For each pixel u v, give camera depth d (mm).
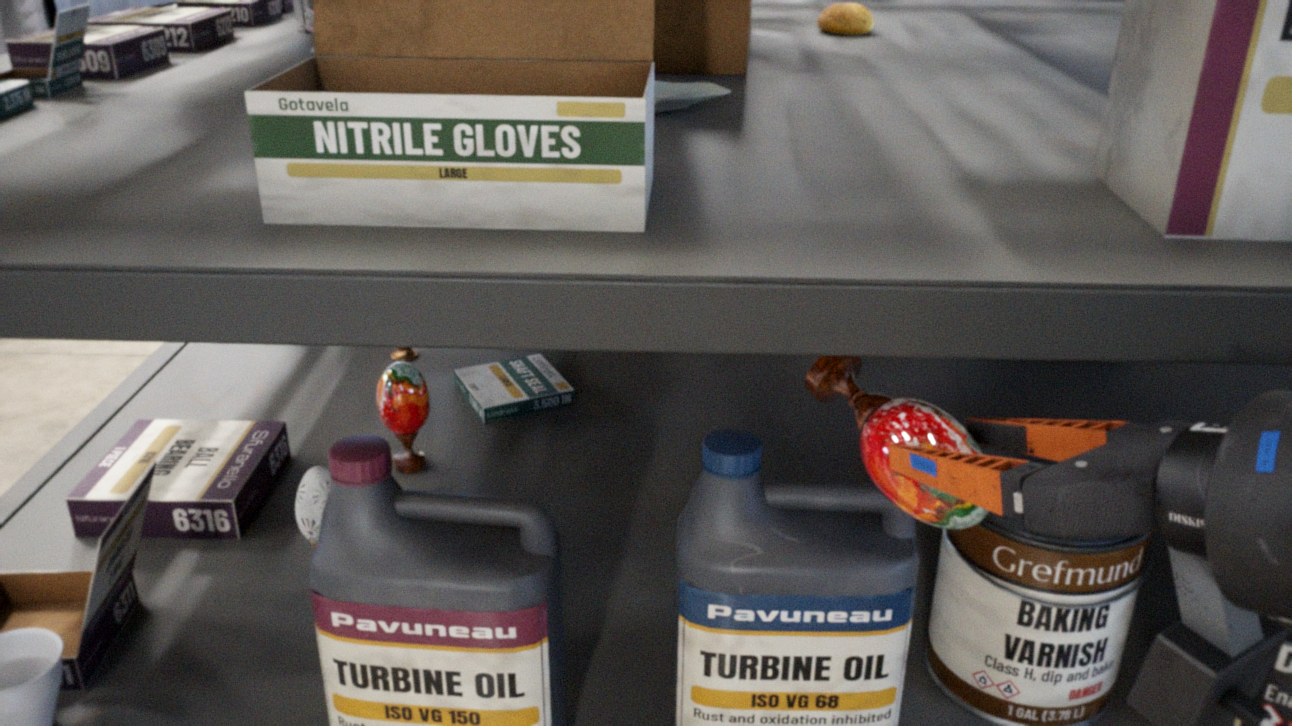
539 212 676
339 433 1414
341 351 1646
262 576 1134
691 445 1393
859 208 727
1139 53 730
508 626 798
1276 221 668
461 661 813
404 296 620
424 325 628
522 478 1316
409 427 1288
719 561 809
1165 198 677
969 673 951
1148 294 607
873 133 924
